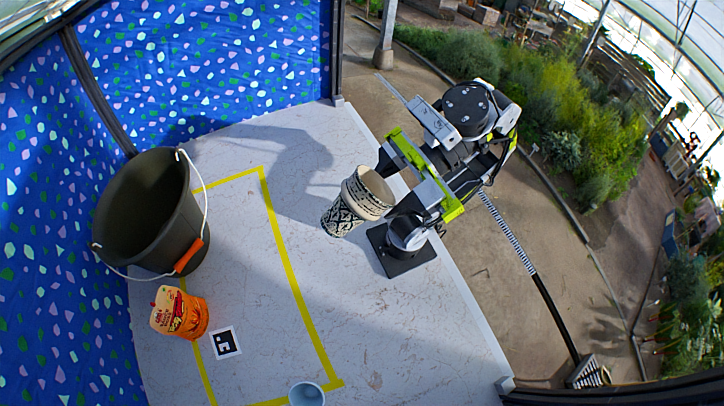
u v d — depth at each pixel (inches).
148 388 14.01
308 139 32.93
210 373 16.84
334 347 19.97
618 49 132.74
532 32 161.40
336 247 25.20
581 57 151.94
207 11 18.60
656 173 105.99
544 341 46.47
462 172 21.46
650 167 107.59
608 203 74.87
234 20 21.39
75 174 13.46
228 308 20.62
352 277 23.69
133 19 13.53
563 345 45.39
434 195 13.14
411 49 118.51
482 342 20.70
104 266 16.08
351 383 18.28
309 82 34.40
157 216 22.91
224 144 31.65
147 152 18.43
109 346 12.18
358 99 88.14
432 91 96.82
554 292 53.80
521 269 57.27
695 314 31.98
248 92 30.95
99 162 18.26
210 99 28.57
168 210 23.96
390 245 23.31
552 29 139.87
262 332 19.92
